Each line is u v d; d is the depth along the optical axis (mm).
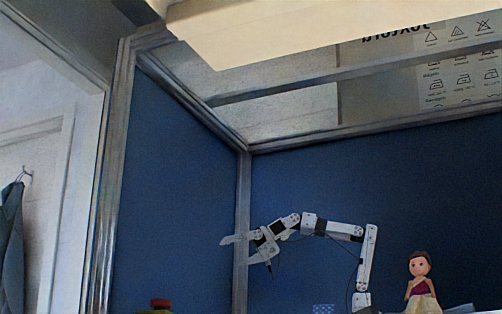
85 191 2724
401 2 420
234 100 1712
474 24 2337
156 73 1546
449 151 1674
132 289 1380
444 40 2370
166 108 1611
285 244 1787
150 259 1456
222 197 1803
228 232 1804
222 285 1729
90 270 1270
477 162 1629
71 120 3066
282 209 1829
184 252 1587
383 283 1627
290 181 1850
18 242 2951
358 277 1380
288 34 458
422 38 2415
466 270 1546
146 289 1425
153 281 1453
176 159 1619
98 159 2756
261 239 1437
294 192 1832
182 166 1639
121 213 1387
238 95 1689
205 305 1636
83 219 2658
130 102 1423
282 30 454
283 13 437
